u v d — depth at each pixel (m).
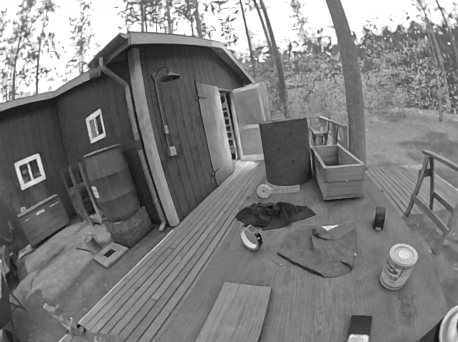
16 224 1.719
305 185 1.058
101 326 0.853
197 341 0.297
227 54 3.896
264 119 4.402
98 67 1.512
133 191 2.057
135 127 1.909
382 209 0.540
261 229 0.735
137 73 1.745
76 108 2.407
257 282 0.478
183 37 2.095
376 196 0.743
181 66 2.571
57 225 2.503
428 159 1.171
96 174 1.671
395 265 0.290
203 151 3.163
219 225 2.230
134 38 1.323
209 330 0.327
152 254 1.817
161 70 2.150
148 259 1.735
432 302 0.184
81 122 2.454
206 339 0.302
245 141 4.909
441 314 0.134
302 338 0.279
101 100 2.082
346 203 0.766
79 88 2.214
